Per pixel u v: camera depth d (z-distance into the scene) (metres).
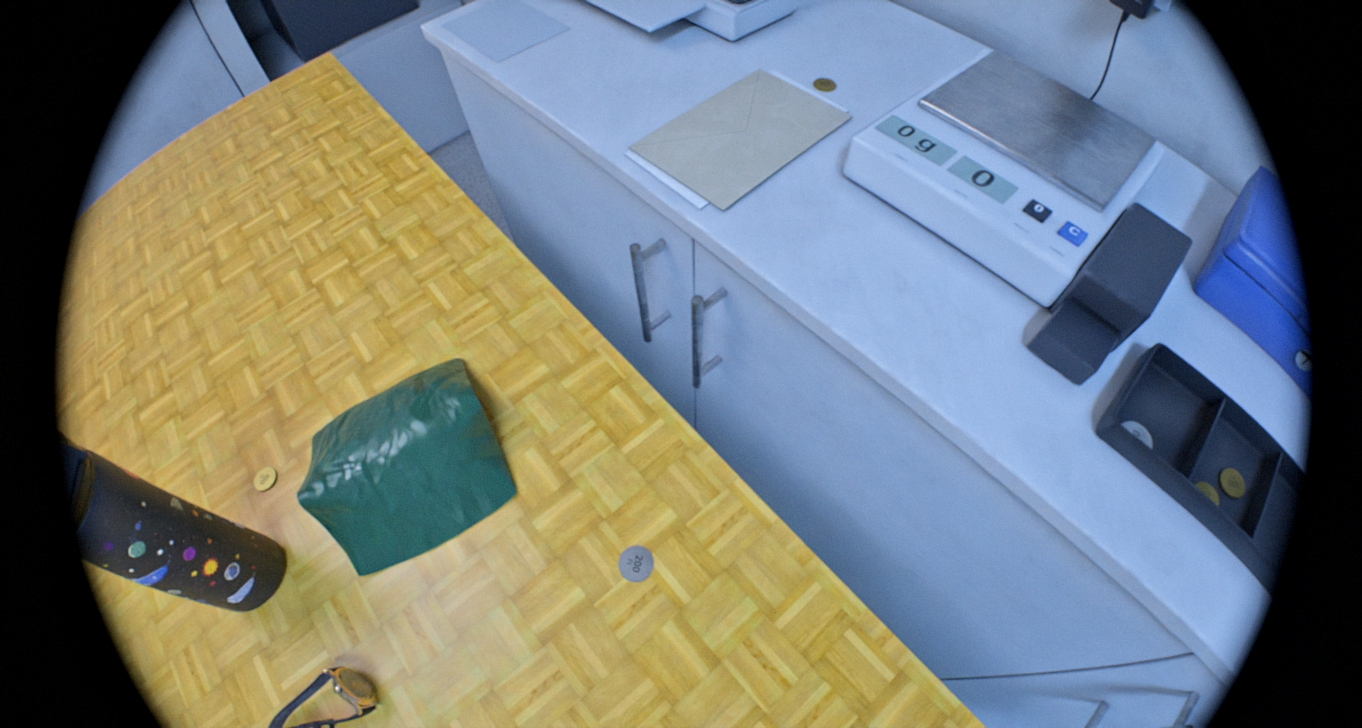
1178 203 0.496
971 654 0.623
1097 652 0.422
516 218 0.959
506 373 0.518
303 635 0.400
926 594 0.620
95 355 0.546
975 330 0.422
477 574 0.425
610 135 0.552
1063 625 0.440
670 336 0.739
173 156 0.735
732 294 0.537
